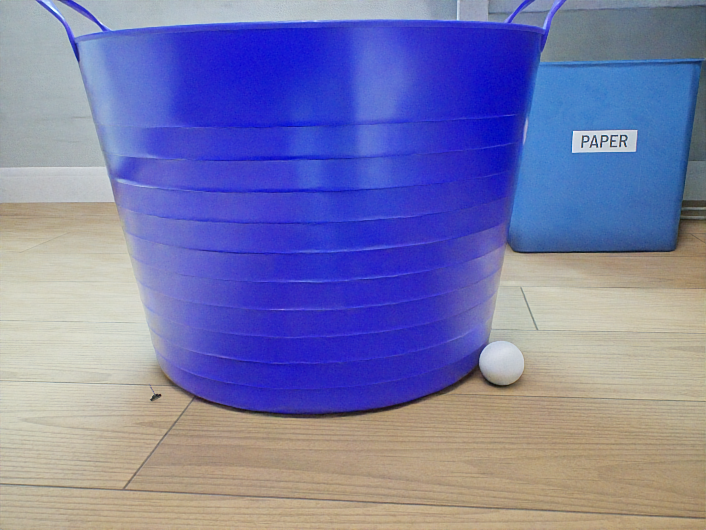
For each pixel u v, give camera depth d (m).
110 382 0.702
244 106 0.511
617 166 1.122
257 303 0.575
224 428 0.603
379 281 0.572
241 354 0.600
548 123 1.110
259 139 0.520
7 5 1.715
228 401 0.628
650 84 1.083
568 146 1.118
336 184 0.533
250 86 0.505
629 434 0.577
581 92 1.093
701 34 1.551
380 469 0.534
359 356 0.595
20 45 1.737
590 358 0.734
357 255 0.558
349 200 0.539
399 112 0.523
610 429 0.586
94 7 1.692
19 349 0.797
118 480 0.527
